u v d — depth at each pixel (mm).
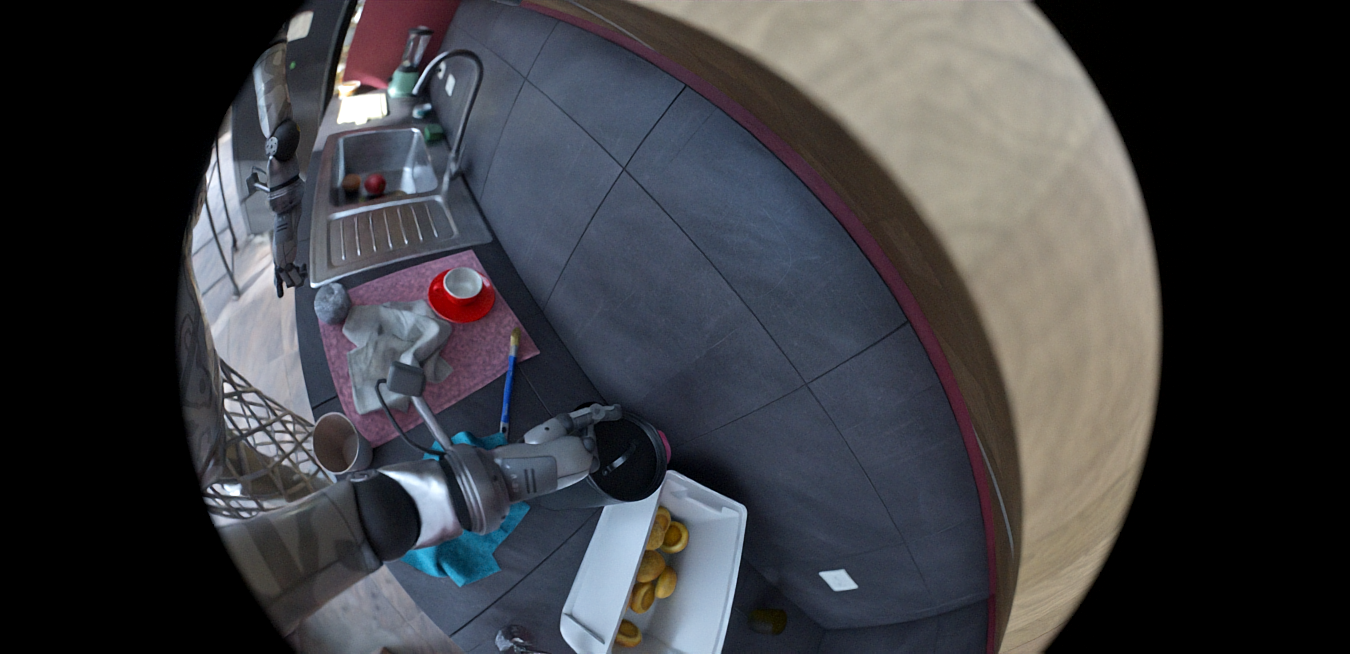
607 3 57
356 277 385
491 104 564
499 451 170
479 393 485
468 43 548
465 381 474
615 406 245
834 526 433
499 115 558
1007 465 99
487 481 137
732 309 417
